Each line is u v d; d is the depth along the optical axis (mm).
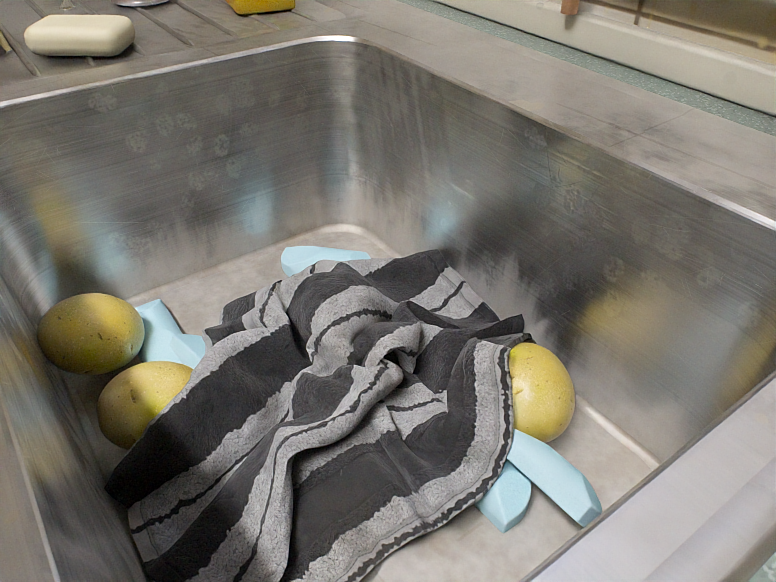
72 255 534
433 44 555
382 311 506
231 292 599
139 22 630
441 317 518
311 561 376
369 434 428
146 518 404
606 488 430
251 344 463
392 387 436
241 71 546
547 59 519
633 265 406
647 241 391
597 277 435
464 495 394
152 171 541
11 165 473
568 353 484
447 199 545
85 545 245
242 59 541
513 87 474
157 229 570
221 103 549
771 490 199
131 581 317
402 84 543
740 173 367
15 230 490
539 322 500
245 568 369
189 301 588
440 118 517
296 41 565
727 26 452
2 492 200
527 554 393
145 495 414
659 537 188
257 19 635
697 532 189
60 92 471
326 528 380
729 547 184
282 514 370
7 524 191
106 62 537
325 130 623
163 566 363
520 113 443
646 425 443
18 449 217
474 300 550
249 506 391
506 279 516
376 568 386
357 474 401
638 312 415
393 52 542
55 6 677
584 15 530
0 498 198
